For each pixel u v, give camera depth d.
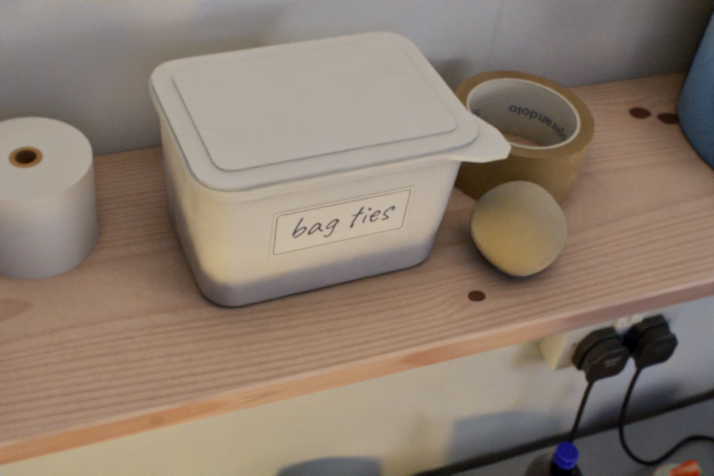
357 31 0.690
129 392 0.542
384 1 0.681
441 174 0.575
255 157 0.529
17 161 0.581
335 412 1.016
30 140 0.587
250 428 0.981
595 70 0.804
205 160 0.525
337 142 0.546
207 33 0.647
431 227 0.609
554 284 0.639
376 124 0.561
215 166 0.522
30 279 0.592
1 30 0.591
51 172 0.569
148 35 0.632
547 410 1.182
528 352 1.073
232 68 0.585
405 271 0.632
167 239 0.629
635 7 0.771
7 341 0.557
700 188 0.728
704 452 1.214
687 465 1.112
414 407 1.066
